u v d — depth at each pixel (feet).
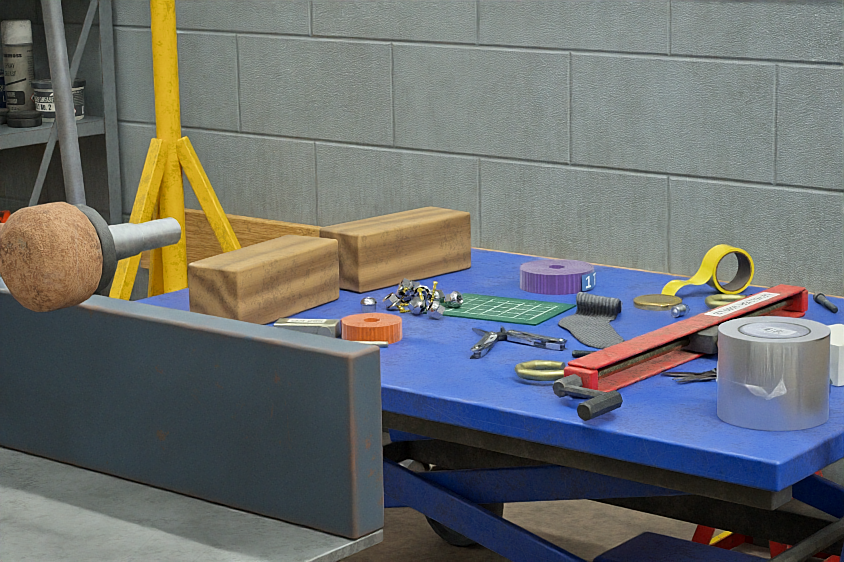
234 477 2.743
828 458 6.861
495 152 11.511
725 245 9.146
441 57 11.642
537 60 11.201
